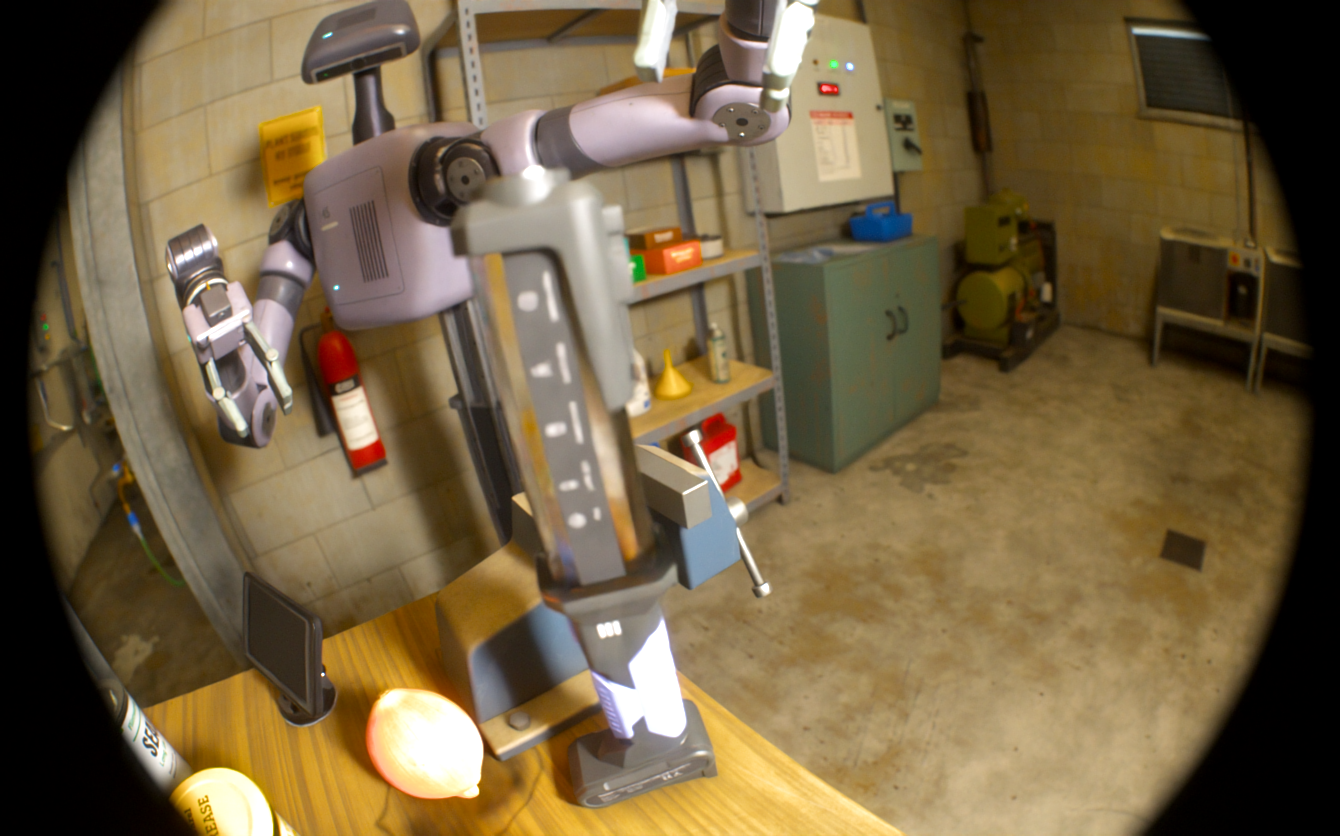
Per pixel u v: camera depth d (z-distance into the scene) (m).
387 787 0.306
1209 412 2.037
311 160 1.315
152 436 1.038
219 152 1.127
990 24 3.096
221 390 0.467
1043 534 1.681
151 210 1.029
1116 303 3.165
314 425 1.493
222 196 1.171
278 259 0.763
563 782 0.318
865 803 0.985
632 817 0.288
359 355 1.544
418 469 1.728
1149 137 2.493
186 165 1.068
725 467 2.134
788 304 2.232
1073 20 2.552
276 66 1.156
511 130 0.591
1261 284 1.834
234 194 1.194
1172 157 2.402
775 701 1.335
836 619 1.577
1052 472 1.999
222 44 1.016
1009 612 1.412
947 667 1.300
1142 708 0.912
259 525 1.416
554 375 0.212
